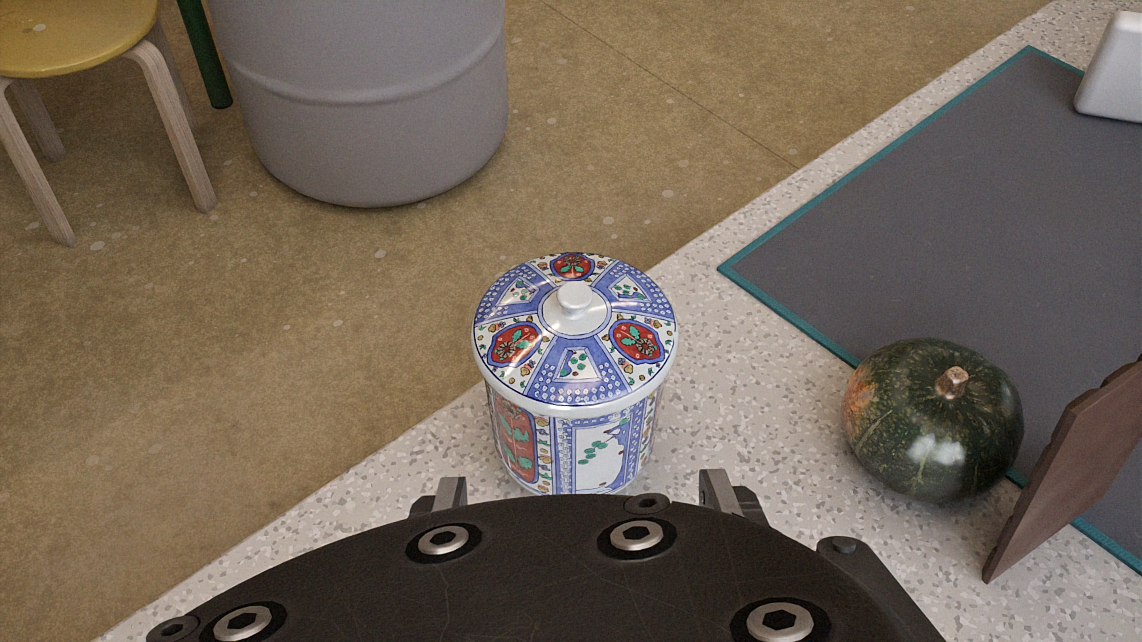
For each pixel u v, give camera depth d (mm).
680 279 537
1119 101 600
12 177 1874
